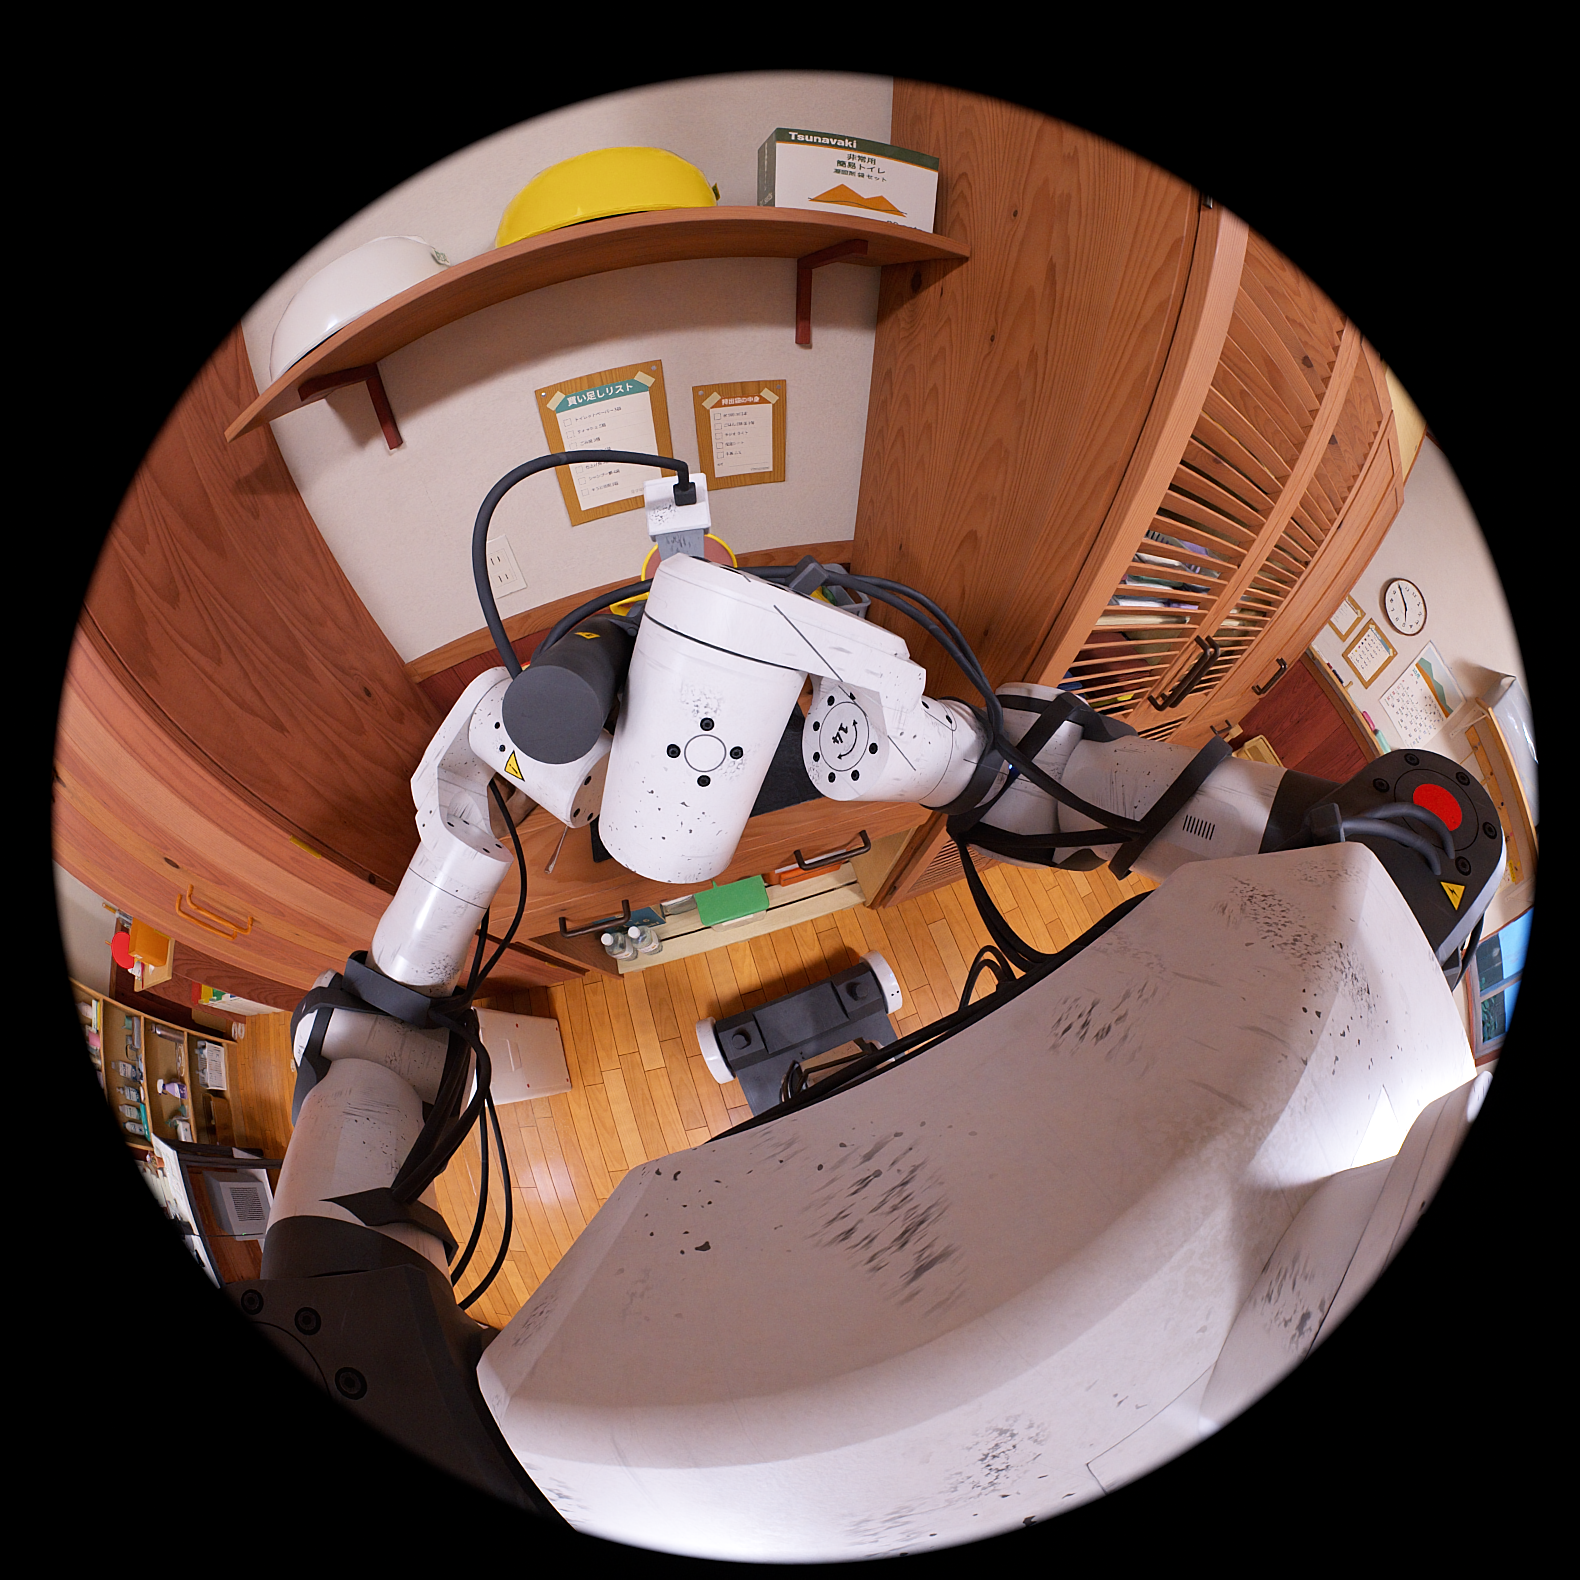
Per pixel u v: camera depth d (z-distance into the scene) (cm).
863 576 18.9
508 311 21.7
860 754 20.2
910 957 134.8
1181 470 20.7
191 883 21.3
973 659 22.2
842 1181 5.0
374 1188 7.4
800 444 58.1
